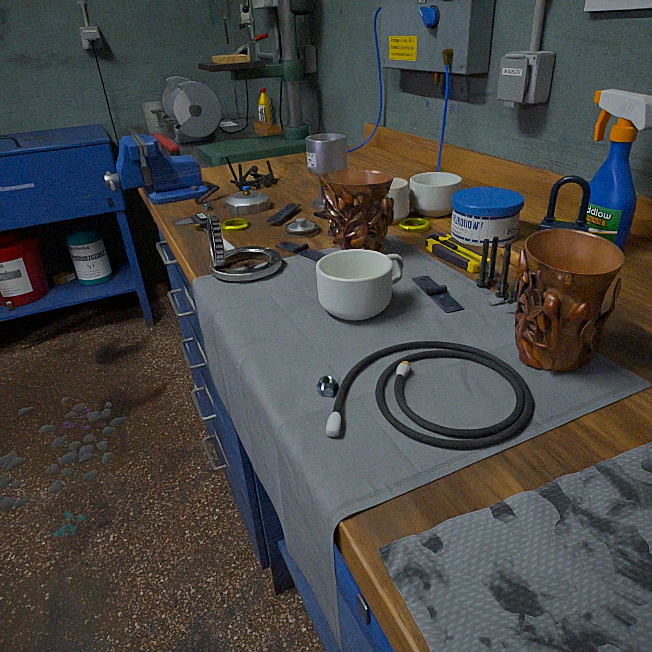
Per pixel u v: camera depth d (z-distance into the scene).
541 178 0.986
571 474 0.411
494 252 0.689
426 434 0.462
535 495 0.396
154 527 1.471
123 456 1.725
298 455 0.449
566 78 0.901
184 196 1.137
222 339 0.644
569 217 0.926
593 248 0.524
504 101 0.967
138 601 1.282
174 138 2.004
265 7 1.888
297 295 0.711
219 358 0.717
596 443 0.444
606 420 0.468
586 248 0.530
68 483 1.633
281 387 0.531
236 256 0.823
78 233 2.310
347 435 0.466
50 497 1.587
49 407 1.974
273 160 1.436
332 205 0.771
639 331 0.592
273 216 0.980
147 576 1.340
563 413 0.477
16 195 1.983
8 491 1.616
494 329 0.609
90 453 1.737
